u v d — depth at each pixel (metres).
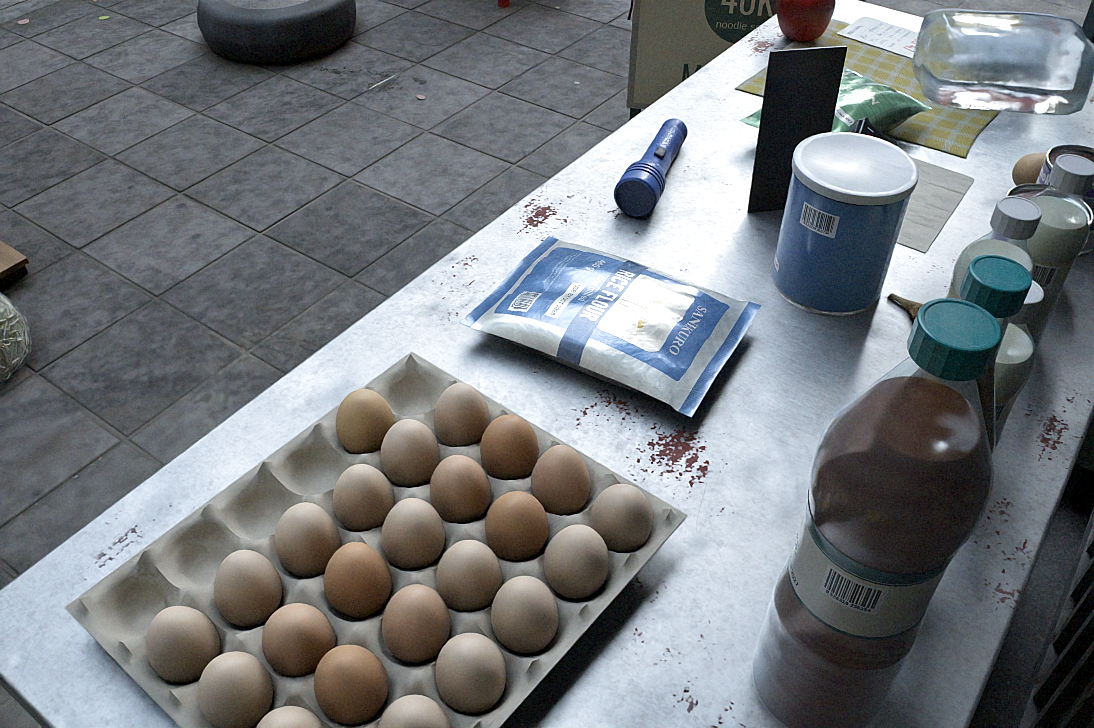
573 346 0.757
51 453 1.719
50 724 0.552
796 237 0.813
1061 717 1.192
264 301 2.051
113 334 1.966
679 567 0.642
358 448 0.682
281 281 2.102
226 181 2.402
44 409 1.801
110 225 2.257
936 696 0.572
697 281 0.873
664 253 0.905
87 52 2.970
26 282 2.094
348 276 2.118
